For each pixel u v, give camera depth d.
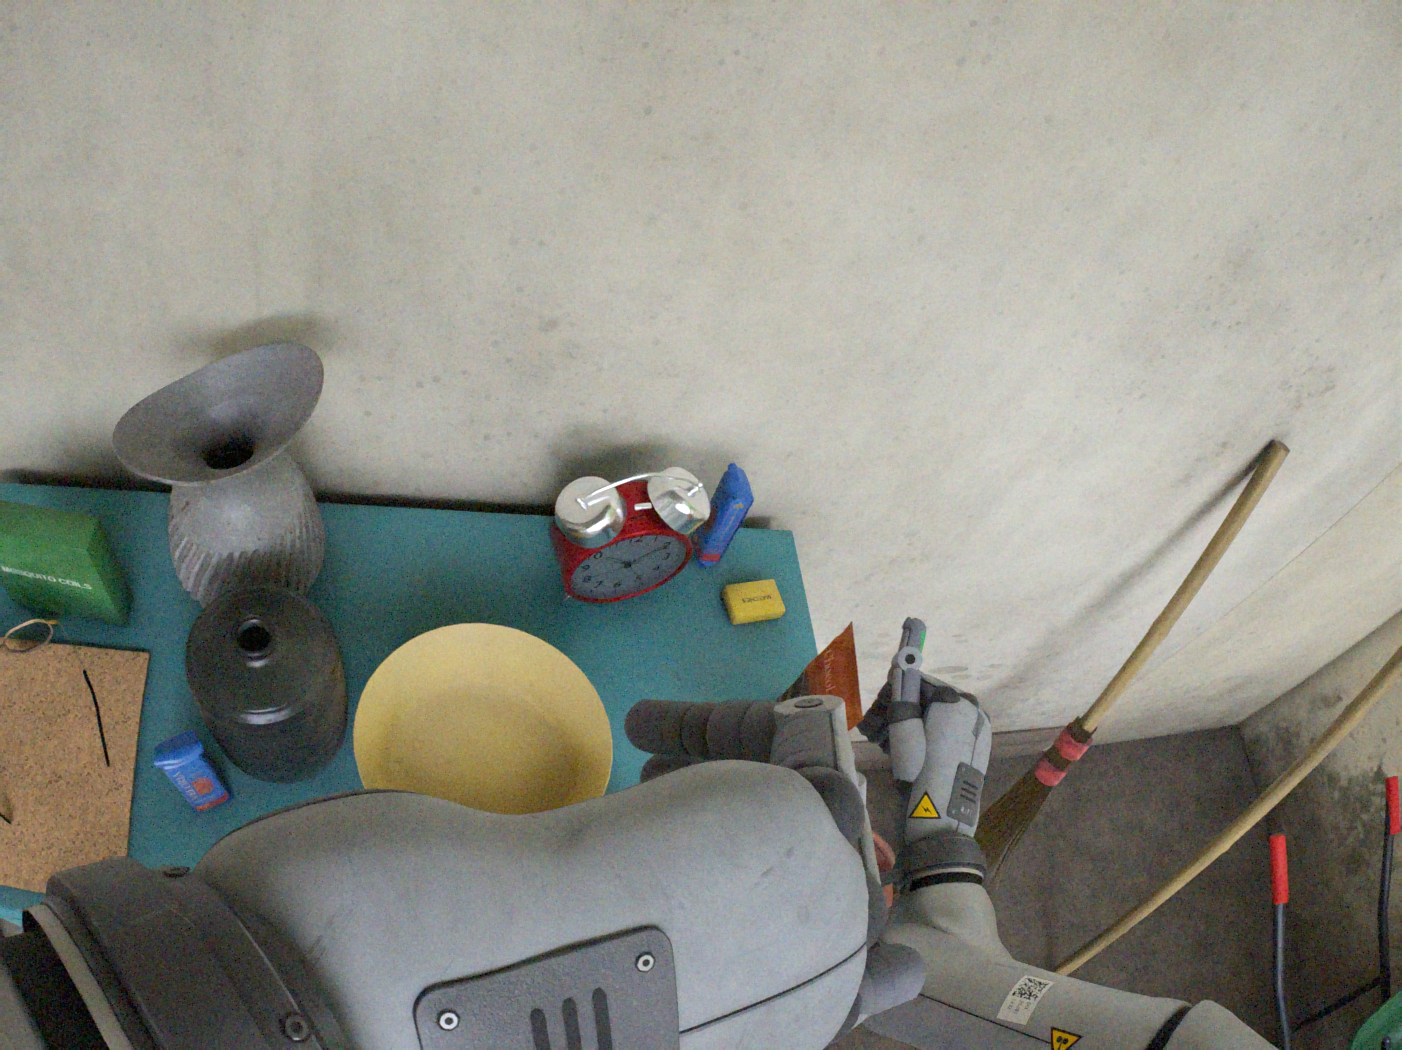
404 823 0.114
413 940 0.103
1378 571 1.391
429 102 0.508
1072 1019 0.350
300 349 0.588
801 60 0.517
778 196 0.610
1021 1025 0.366
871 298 0.704
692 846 0.130
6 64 0.393
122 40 0.412
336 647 0.567
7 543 0.554
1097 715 1.239
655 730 0.227
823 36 0.503
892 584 1.116
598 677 0.775
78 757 0.581
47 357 0.611
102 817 0.562
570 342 0.707
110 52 0.416
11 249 0.514
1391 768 1.598
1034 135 0.576
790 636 0.855
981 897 0.522
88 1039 0.068
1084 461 0.937
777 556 0.906
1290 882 1.836
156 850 0.569
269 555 0.614
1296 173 0.603
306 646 0.544
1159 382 0.832
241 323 0.632
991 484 0.953
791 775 0.150
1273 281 0.715
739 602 0.843
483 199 0.580
